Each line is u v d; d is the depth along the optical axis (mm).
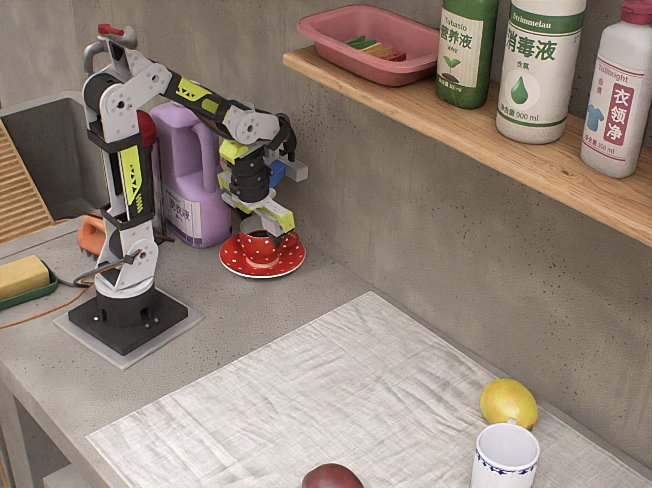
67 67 2365
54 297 1624
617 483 1291
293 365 1486
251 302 1624
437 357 1510
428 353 1517
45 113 2289
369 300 1634
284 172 1640
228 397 1422
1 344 1515
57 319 1559
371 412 1401
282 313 1600
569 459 1327
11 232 2098
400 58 1328
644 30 988
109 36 2002
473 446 1345
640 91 1006
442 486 1282
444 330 1569
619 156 1050
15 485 2014
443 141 1167
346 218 1672
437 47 1313
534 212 1322
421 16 1359
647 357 1255
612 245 1236
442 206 1466
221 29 1769
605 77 1027
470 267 1465
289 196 1788
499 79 1287
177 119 1655
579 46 1167
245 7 1685
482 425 1382
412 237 1549
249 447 1336
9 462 1975
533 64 1077
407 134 1471
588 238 1263
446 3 1169
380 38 1391
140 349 1499
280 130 1549
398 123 1478
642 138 1048
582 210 1035
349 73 1303
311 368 1481
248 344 1529
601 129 1053
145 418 1380
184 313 1562
